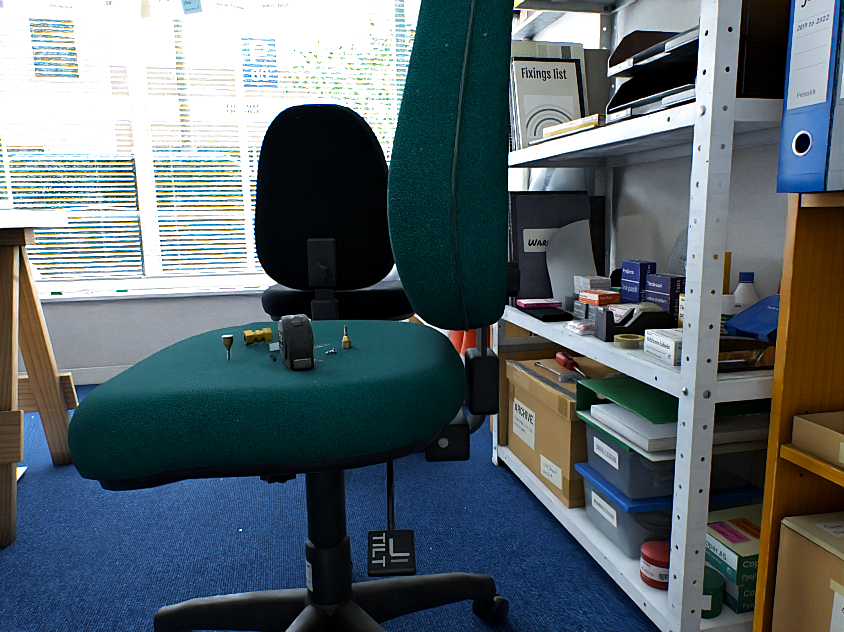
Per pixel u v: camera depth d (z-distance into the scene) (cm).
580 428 140.2
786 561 91.7
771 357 100.2
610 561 121.3
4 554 140.2
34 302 166.4
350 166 169.8
